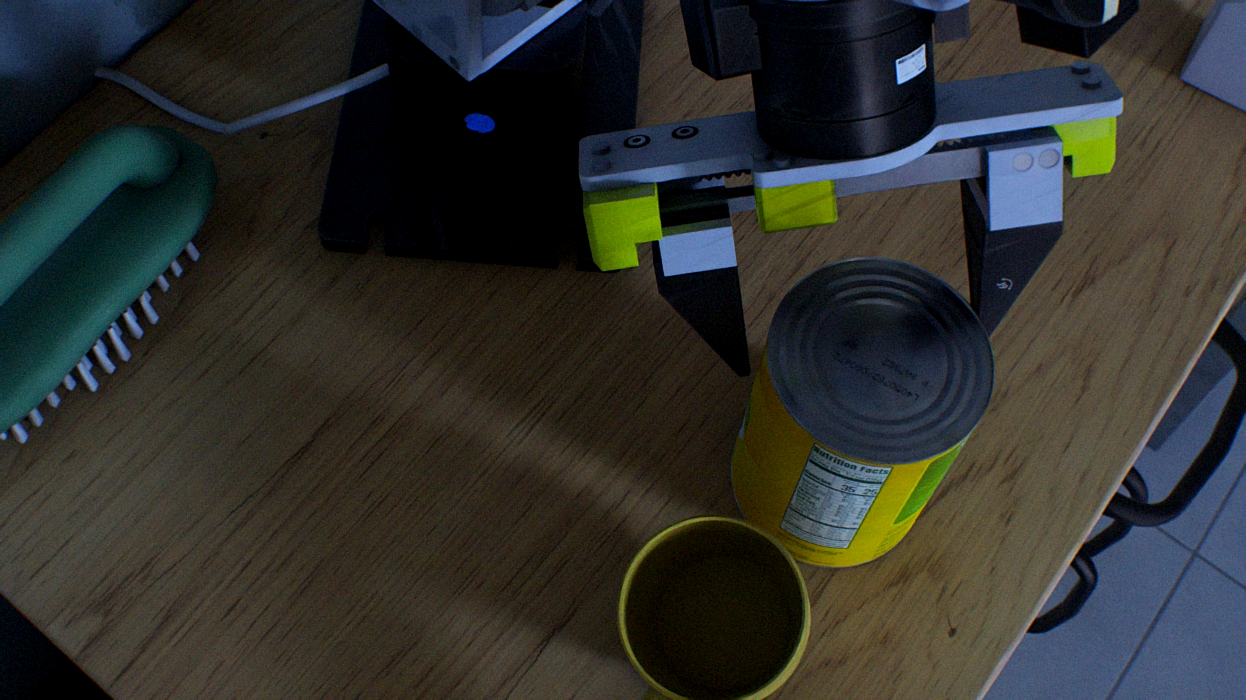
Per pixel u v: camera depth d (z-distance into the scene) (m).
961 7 0.396
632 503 0.546
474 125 0.591
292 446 0.550
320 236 0.585
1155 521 0.663
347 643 0.515
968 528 0.548
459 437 0.555
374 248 0.593
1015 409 0.573
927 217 0.614
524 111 0.581
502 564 0.532
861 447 0.450
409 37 0.562
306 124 0.621
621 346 0.577
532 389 0.566
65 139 0.612
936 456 0.452
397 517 0.539
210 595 0.521
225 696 0.504
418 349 0.572
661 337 0.580
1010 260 0.453
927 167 0.423
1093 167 0.431
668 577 0.522
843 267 0.481
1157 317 0.596
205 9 0.649
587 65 0.631
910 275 0.481
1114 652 1.415
